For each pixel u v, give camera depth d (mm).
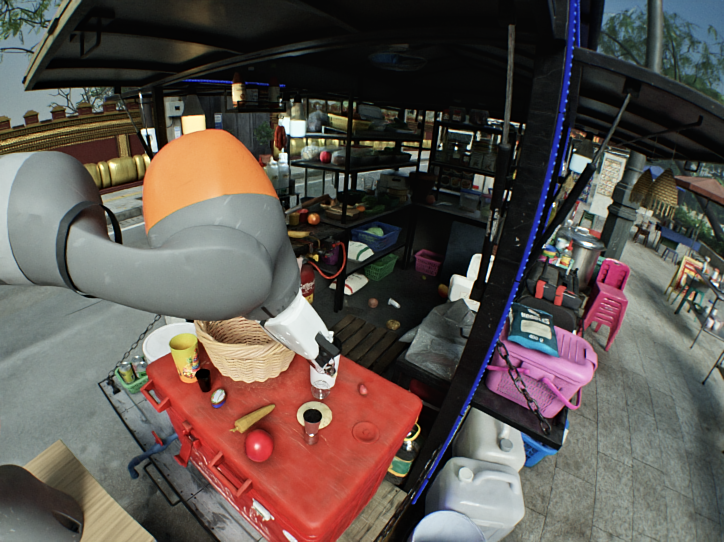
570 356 727
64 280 246
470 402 893
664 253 5302
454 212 2413
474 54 1766
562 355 731
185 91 1783
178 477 1230
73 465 786
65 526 601
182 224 241
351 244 2403
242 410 834
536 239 1878
